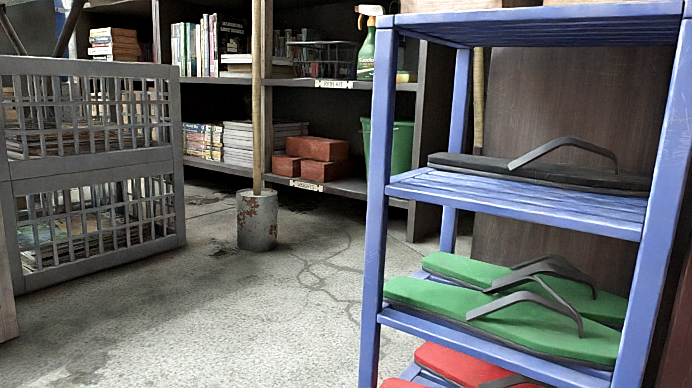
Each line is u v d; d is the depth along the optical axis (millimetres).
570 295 512
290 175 1582
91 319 838
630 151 527
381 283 484
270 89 1593
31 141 926
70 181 949
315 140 1581
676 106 309
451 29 430
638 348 347
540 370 396
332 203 1743
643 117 514
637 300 342
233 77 1652
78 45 2236
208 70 1758
